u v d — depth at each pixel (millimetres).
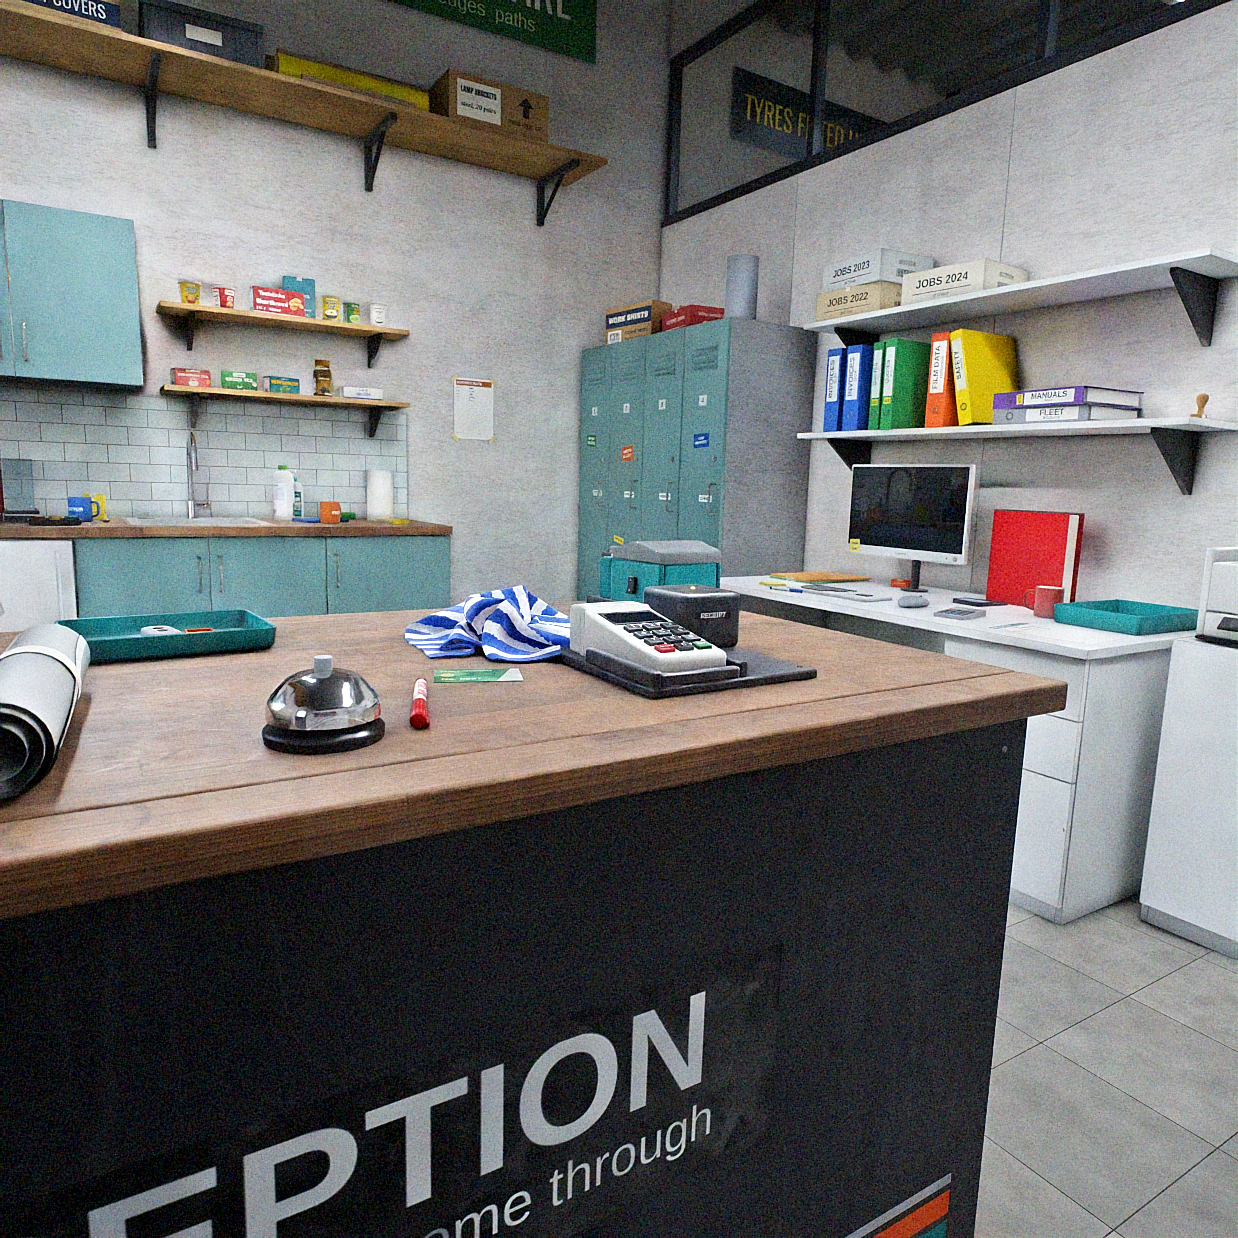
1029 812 2308
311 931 561
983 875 957
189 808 503
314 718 605
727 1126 796
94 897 453
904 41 5243
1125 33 2678
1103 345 2792
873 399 3230
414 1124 622
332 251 3912
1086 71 2788
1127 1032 1828
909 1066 935
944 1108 983
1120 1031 1831
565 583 4799
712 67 4817
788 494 3891
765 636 1134
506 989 647
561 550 4756
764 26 4959
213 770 568
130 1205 526
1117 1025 1852
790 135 5149
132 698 738
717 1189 802
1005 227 3057
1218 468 2532
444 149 3993
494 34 4155
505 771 583
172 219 3569
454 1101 637
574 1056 690
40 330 3122
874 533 3289
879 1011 893
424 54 3999
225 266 3695
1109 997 1954
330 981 573
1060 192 2883
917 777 870
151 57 3160
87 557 3070
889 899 875
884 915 874
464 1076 638
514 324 4422
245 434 3823
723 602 974
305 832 507
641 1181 749
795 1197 864
